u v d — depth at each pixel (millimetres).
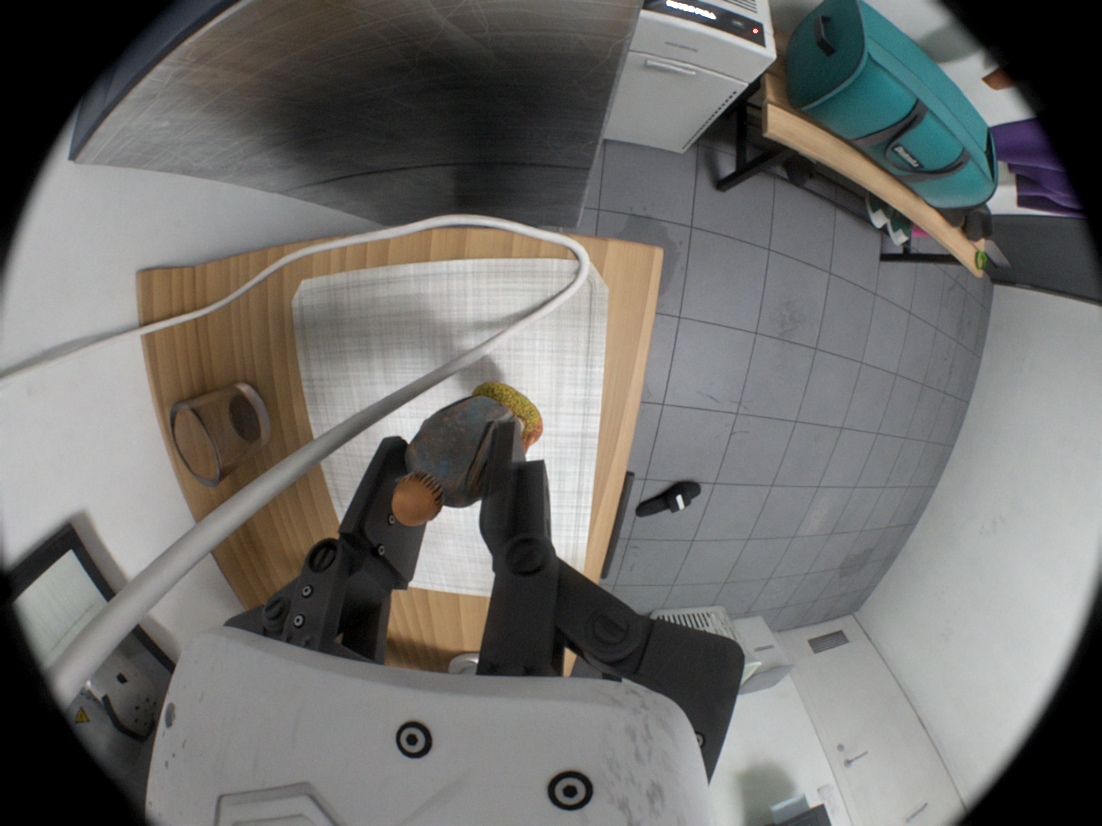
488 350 167
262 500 54
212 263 170
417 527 99
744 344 1001
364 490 79
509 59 102
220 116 81
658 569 1381
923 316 884
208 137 94
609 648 50
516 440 94
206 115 73
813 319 950
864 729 825
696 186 817
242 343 198
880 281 861
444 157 232
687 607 1499
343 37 64
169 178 111
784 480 1200
